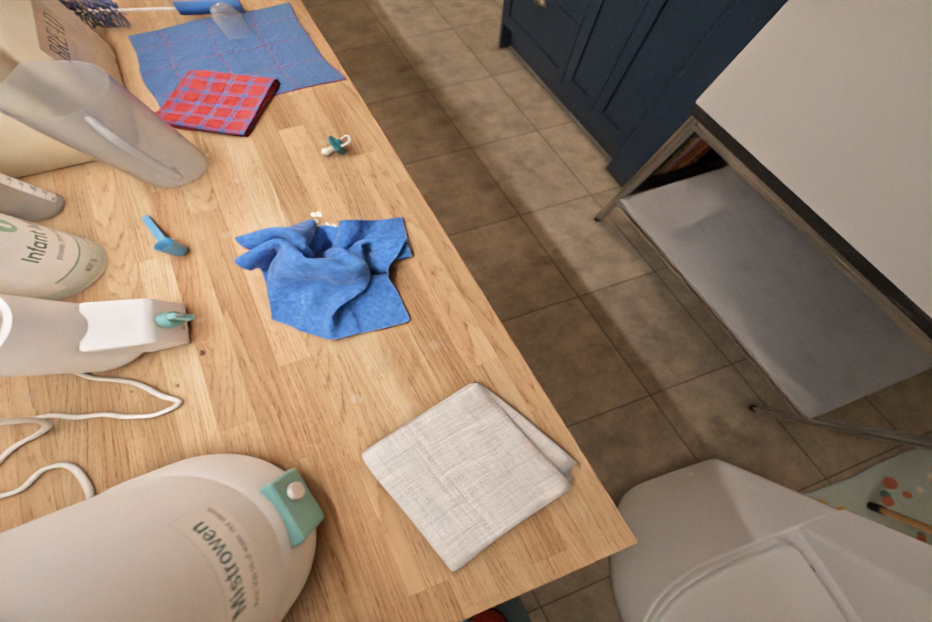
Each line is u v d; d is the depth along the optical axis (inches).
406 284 15.72
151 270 15.80
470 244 55.70
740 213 48.24
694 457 44.76
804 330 42.17
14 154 16.17
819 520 29.22
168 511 8.66
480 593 11.66
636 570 30.87
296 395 13.90
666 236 46.73
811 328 42.27
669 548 31.19
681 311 52.03
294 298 14.97
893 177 21.94
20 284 13.36
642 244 56.13
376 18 75.88
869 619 26.13
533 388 14.12
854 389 39.68
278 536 10.11
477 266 54.29
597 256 55.22
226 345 14.59
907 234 22.74
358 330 14.52
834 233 26.70
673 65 40.50
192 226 16.66
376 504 12.56
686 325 51.24
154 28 21.84
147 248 16.20
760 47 24.67
